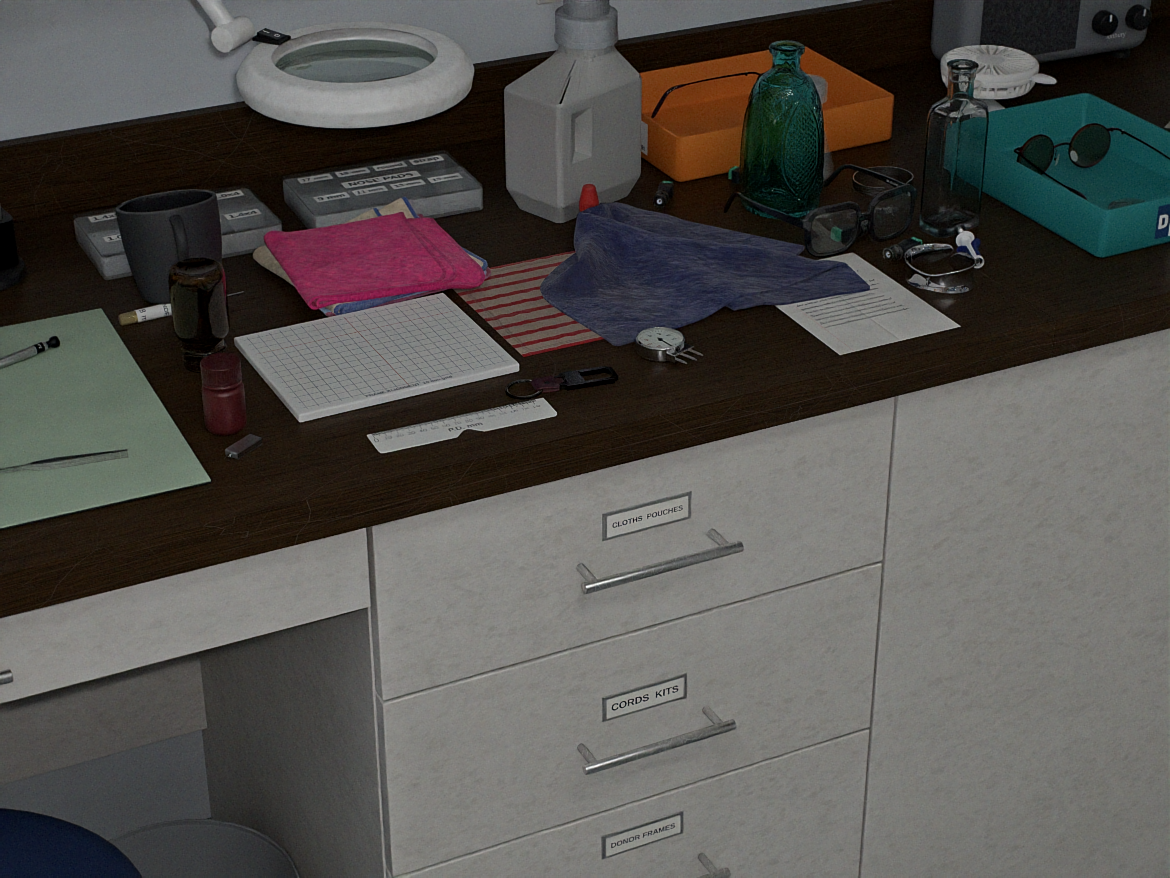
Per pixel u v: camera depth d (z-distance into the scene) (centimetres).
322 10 221.2
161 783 254.6
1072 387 203.7
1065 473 208.4
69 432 176.4
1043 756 225.7
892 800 218.1
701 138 221.7
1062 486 209.0
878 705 211.0
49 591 161.3
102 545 162.1
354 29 182.1
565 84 208.5
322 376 184.1
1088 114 232.5
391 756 186.4
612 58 211.6
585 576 184.9
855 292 200.0
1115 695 226.5
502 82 231.8
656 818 204.1
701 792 205.3
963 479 202.6
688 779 203.8
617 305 197.0
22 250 208.6
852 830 217.3
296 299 199.1
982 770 222.3
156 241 192.5
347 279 197.7
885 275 203.4
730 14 243.2
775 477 192.0
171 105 218.4
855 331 193.1
